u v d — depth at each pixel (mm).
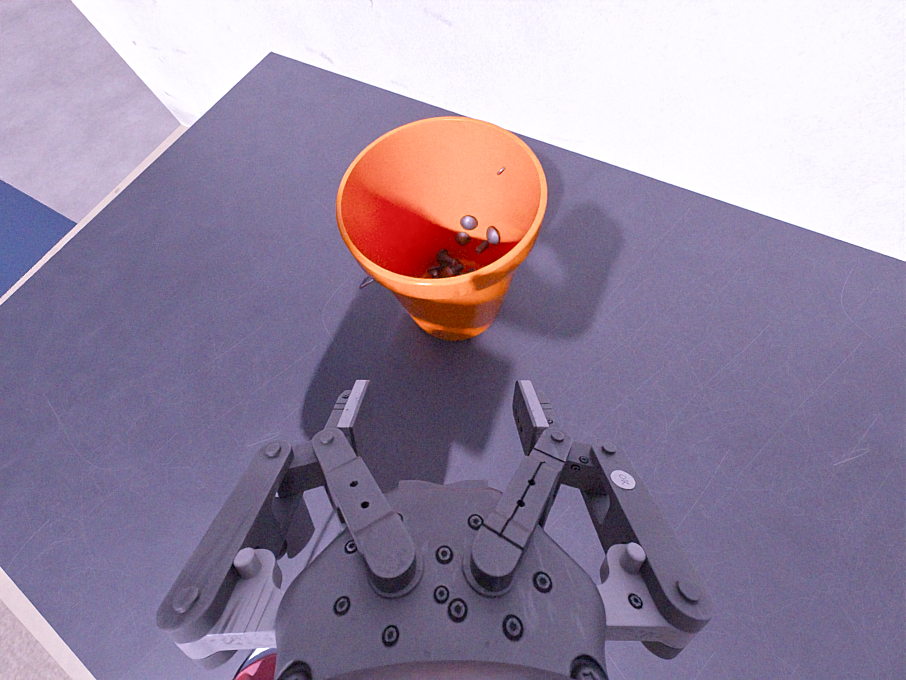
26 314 732
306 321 664
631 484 109
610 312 614
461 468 546
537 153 758
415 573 84
